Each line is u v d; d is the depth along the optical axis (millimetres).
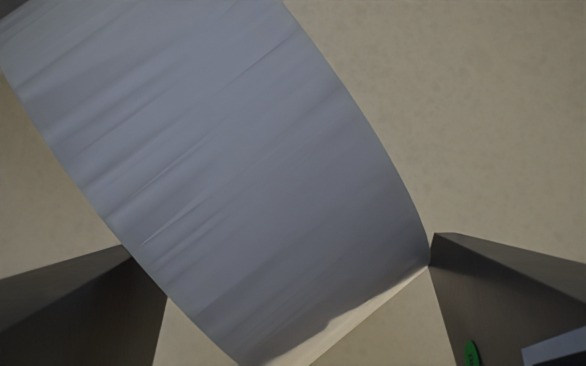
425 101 279
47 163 265
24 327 55
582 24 291
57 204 262
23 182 263
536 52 287
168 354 252
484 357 90
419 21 287
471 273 95
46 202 261
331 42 282
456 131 278
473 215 271
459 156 275
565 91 284
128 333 90
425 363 257
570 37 289
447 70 283
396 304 261
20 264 256
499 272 83
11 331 53
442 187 272
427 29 286
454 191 272
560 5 292
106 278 80
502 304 82
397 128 276
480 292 91
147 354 102
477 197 272
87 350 72
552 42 288
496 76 284
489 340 87
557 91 284
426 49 284
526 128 280
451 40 286
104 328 79
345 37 283
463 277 100
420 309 262
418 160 274
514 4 291
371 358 257
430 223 269
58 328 63
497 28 288
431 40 285
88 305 73
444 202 271
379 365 256
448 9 289
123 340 88
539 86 284
